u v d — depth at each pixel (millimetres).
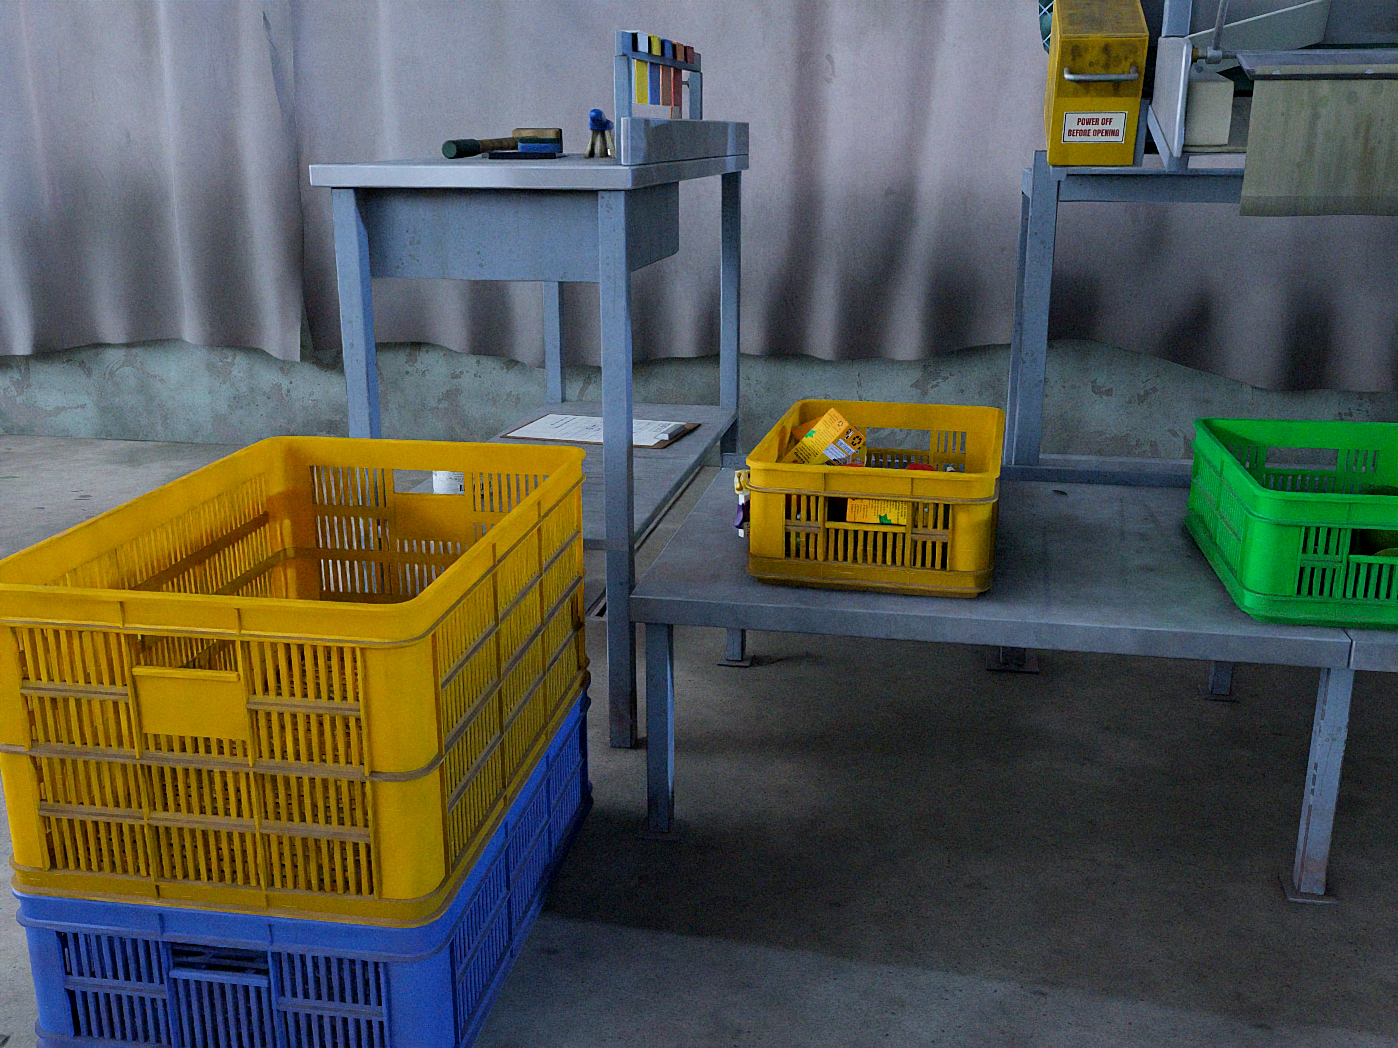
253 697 1160
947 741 2003
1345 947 1500
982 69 3153
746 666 2277
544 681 1532
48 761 1213
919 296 3336
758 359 3547
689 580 1679
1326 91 1519
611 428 1847
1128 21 1876
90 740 1198
